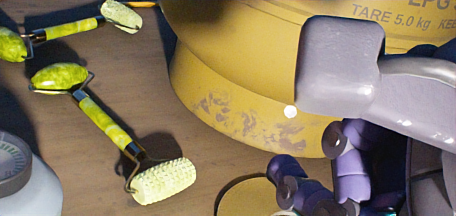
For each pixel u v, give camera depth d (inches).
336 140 6.17
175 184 13.36
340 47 3.28
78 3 21.50
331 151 6.23
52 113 15.29
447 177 4.54
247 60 13.93
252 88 15.13
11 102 15.20
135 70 18.38
